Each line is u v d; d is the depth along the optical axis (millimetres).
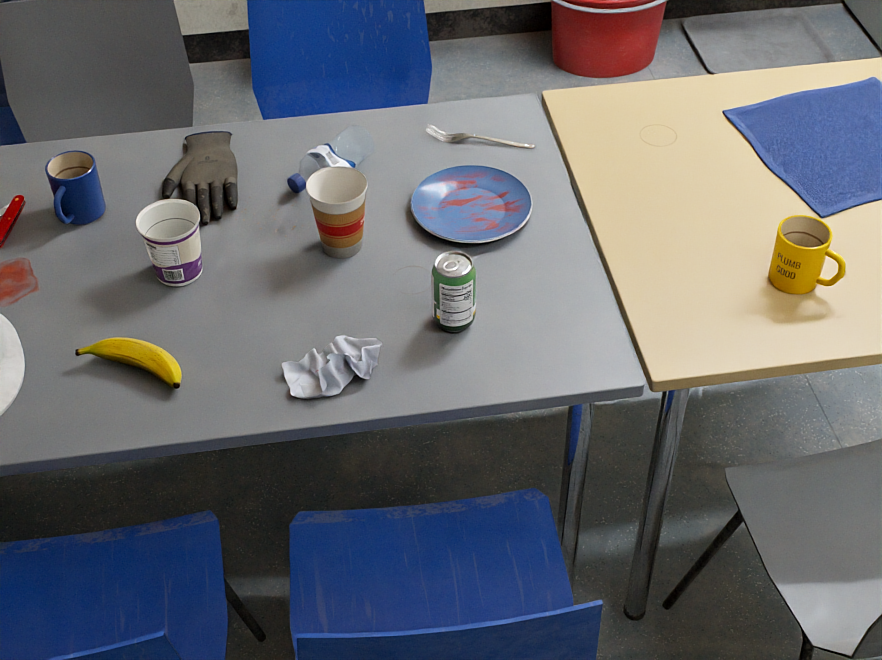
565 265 1884
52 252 1922
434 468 2528
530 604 1775
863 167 2047
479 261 1893
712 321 1791
